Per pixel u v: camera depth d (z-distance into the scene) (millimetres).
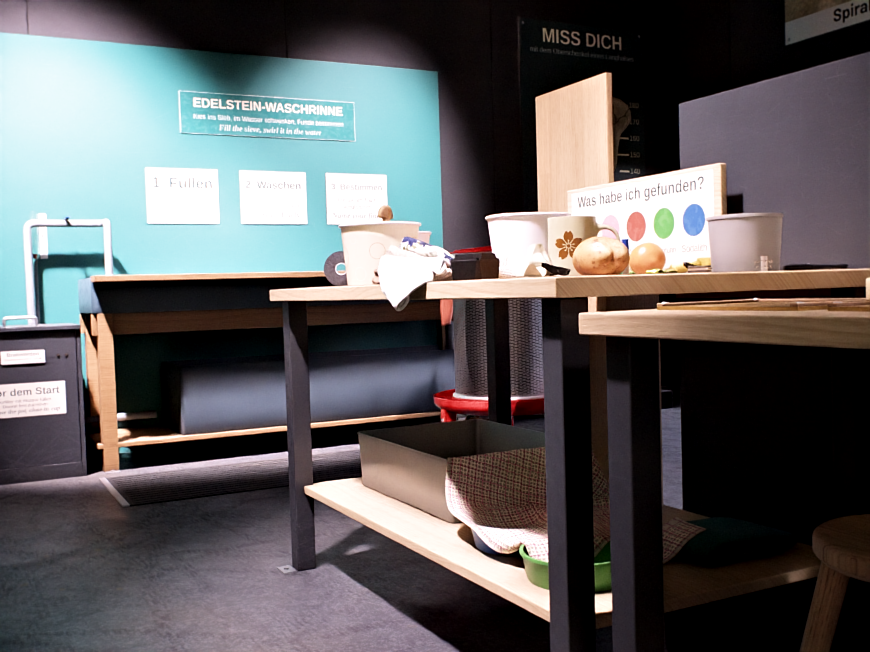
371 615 2092
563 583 1368
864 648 1654
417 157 5078
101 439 3947
